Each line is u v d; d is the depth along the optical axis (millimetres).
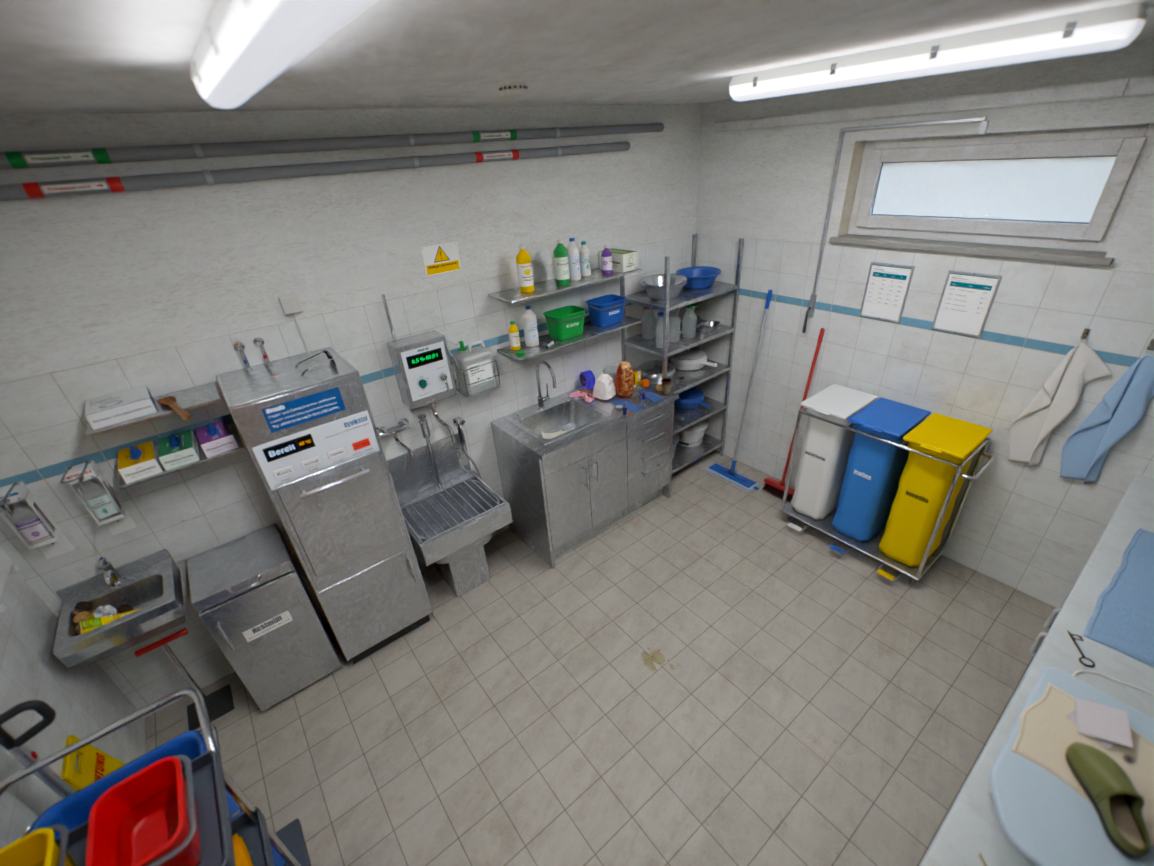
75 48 923
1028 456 2632
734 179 3414
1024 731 1310
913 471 2751
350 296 2474
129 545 2272
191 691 1569
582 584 3191
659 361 3867
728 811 2060
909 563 2963
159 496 2275
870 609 2879
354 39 1011
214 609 2218
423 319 2737
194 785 1395
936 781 2105
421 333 2748
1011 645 2624
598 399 3427
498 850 1996
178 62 1092
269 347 2330
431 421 2995
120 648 2160
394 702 2575
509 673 2676
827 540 3389
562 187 2977
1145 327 2159
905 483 2814
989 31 1432
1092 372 2327
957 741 2235
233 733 2488
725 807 2073
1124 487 2398
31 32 811
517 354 2950
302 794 2224
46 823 1397
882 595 2960
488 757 2308
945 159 2568
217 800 1357
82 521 2134
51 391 1930
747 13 1042
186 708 2623
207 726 1514
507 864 1955
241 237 2125
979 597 2902
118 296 1955
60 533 2099
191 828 1183
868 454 2927
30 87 1235
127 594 2246
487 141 2547
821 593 3003
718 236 3662
